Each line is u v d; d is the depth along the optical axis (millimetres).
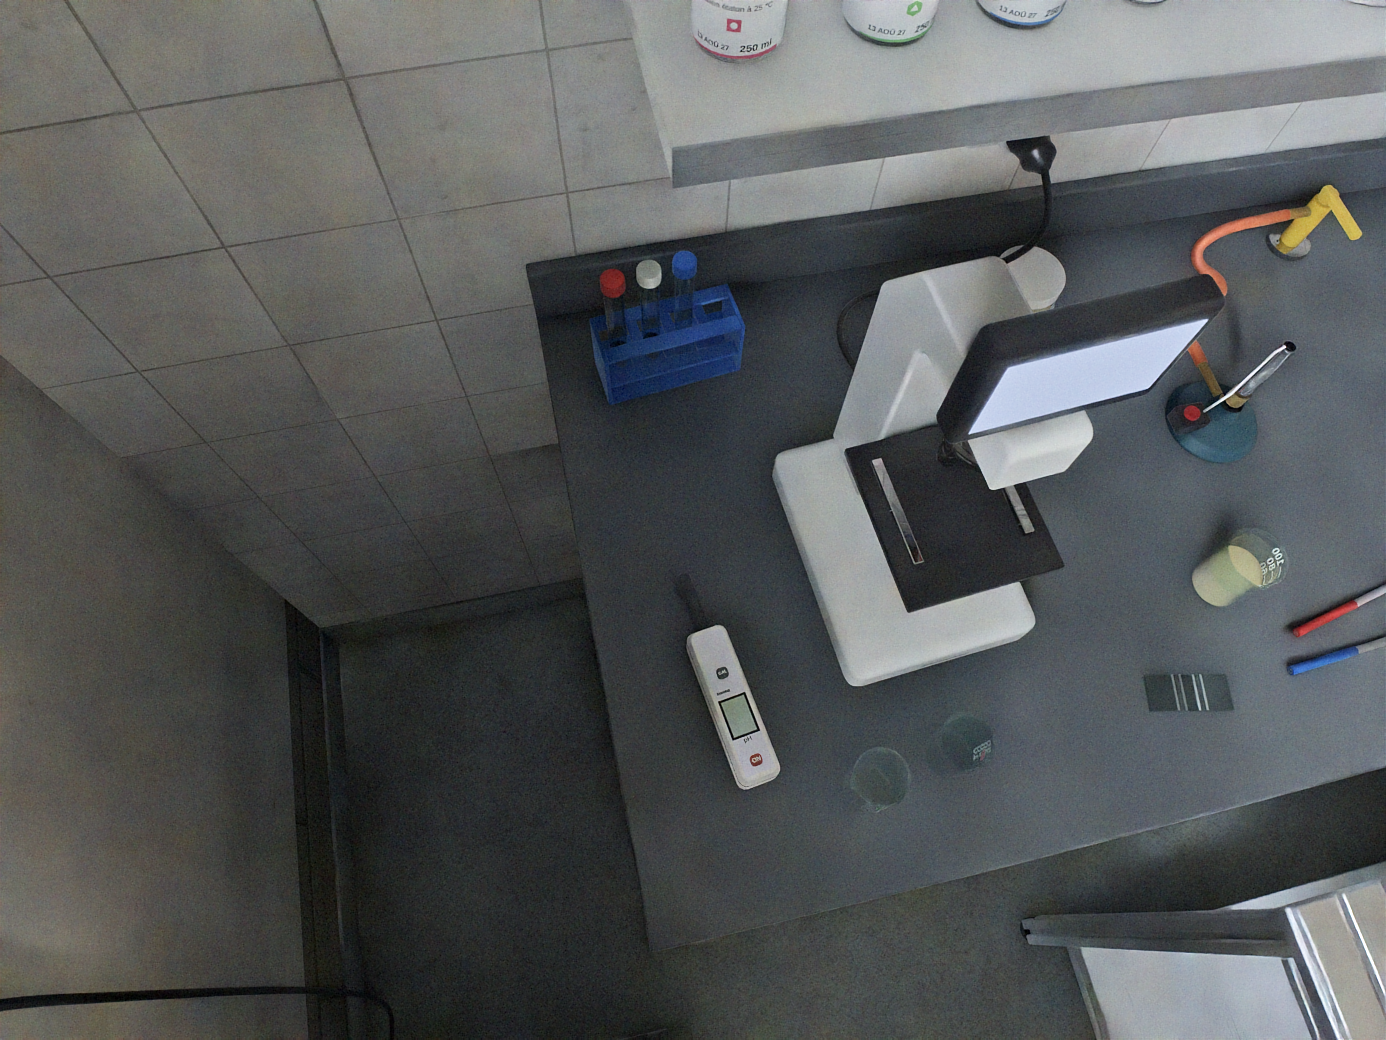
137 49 611
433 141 738
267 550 1325
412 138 731
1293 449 905
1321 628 830
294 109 682
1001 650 815
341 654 1714
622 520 857
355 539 1354
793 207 904
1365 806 1641
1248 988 1308
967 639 768
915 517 681
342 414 1057
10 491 824
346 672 1701
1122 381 498
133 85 634
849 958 1526
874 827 752
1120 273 988
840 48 550
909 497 687
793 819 754
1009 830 753
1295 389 934
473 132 739
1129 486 884
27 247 739
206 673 1157
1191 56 556
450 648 1724
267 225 778
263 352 927
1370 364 949
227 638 1242
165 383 937
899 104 532
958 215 937
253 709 1283
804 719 787
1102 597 838
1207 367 903
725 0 500
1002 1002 1503
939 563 667
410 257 852
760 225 918
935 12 539
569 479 873
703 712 787
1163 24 568
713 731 781
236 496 1170
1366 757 783
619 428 896
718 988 1503
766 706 791
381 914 1536
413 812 1604
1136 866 1593
